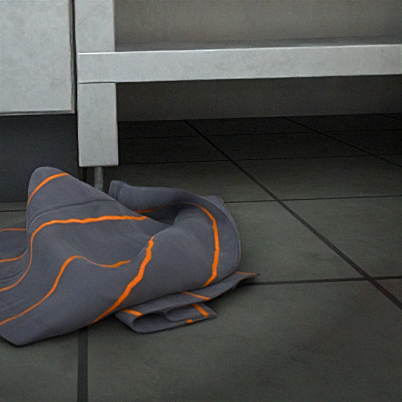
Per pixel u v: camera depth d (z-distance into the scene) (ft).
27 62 1.834
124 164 2.656
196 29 3.968
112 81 1.857
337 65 1.891
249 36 3.989
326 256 1.519
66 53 1.839
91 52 1.853
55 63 1.839
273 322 1.182
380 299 1.271
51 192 1.537
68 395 0.959
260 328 1.160
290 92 4.023
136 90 3.969
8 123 2.077
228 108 4.007
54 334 1.128
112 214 1.549
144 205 1.633
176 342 1.115
